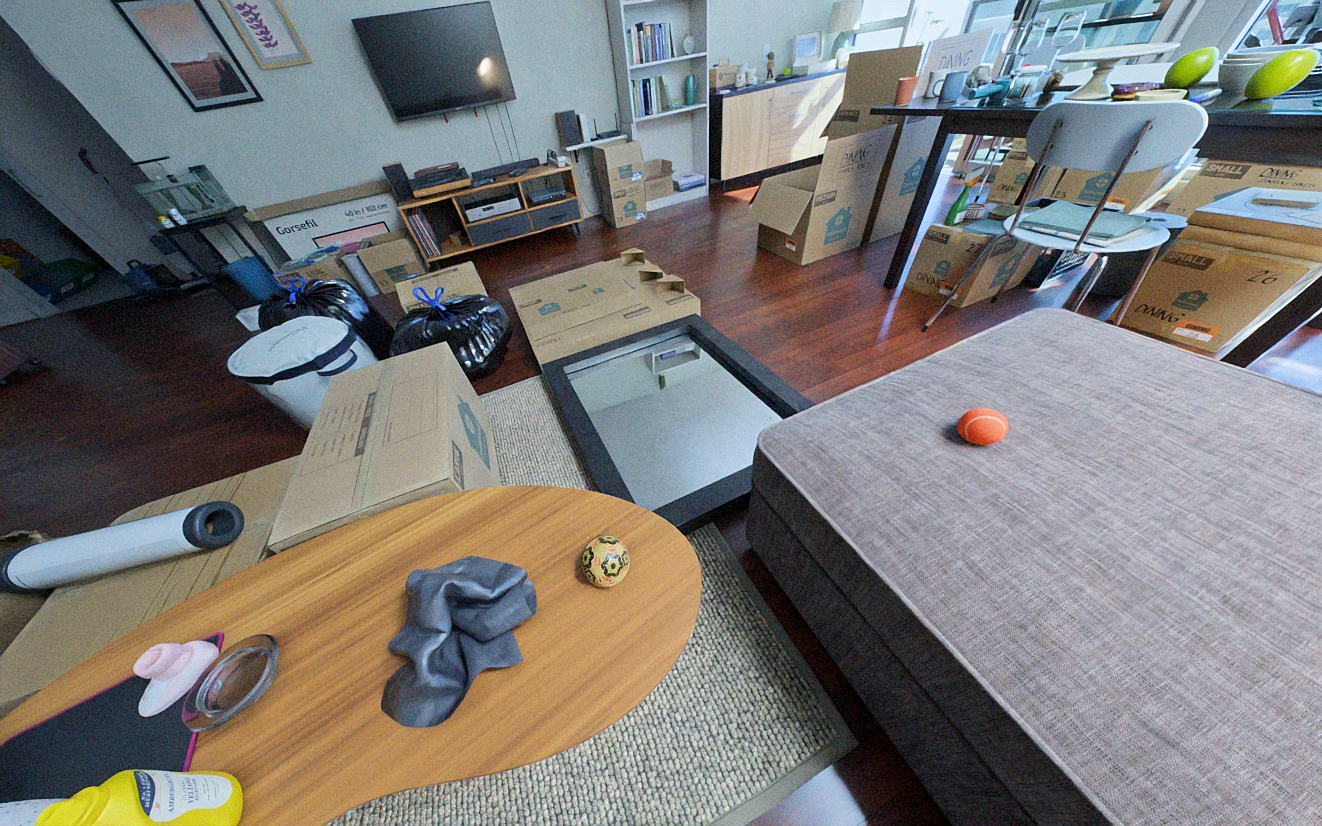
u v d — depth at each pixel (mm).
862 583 587
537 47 2830
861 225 2321
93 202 3436
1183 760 366
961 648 472
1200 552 484
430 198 2770
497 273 2949
